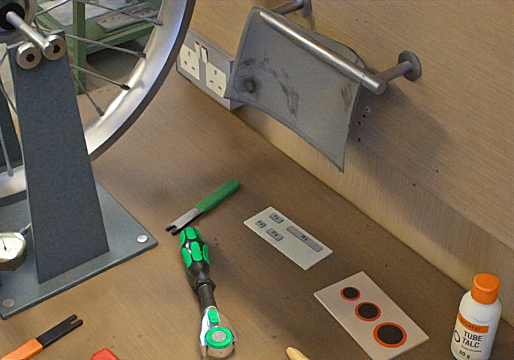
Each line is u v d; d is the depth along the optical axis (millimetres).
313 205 1214
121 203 1215
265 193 1234
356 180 1226
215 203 1205
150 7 3128
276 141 1359
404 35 976
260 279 1101
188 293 1081
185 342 1019
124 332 1031
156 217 1192
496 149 929
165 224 1181
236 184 1230
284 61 1078
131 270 1112
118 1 3168
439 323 1045
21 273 1095
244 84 1111
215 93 1358
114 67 3121
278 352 1008
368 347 1010
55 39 901
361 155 1194
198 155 1302
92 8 3125
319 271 1112
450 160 994
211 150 1312
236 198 1225
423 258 1133
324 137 1051
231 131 1351
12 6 930
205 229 1173
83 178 1035
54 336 1016
